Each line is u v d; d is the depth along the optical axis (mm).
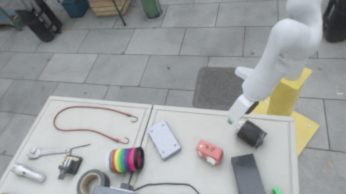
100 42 2618
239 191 786
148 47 2409
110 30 2706
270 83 571
